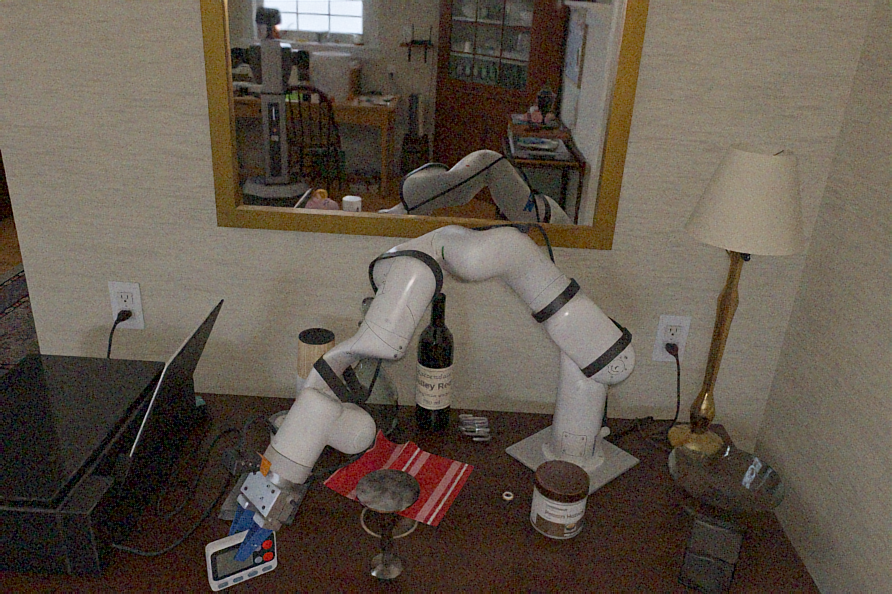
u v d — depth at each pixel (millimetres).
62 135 1422
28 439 1140
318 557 1134
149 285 1548
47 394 1264
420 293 1111
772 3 1291
